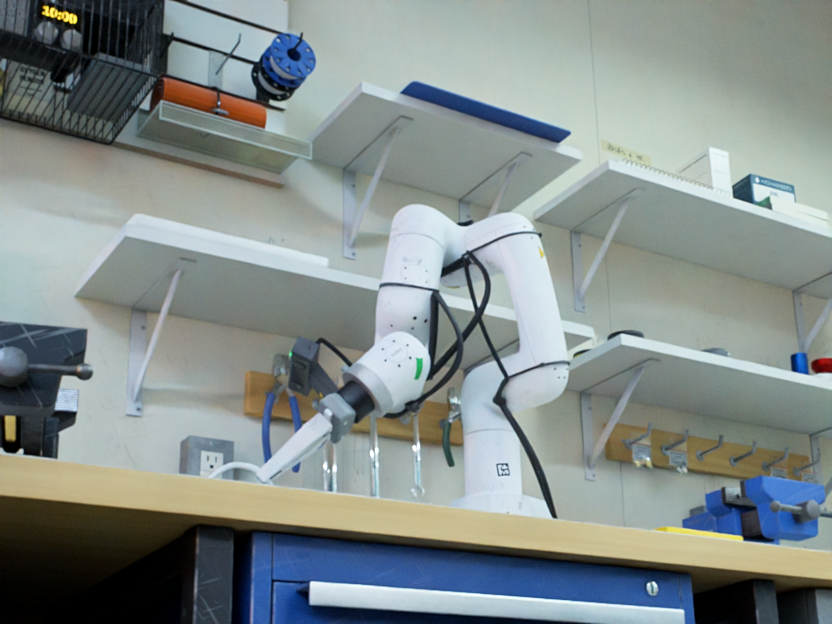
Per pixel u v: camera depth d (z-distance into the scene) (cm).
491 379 182.4
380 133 218.1
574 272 253.1
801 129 309.8
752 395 251.8
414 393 174.2
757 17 312.9
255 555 132.5
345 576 137.7
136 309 198.0
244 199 215.5
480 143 222.6
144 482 124.9
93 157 202.1
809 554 175.1
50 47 176.3
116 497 122.9
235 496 129.9
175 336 201.2
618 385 242.7
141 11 199.5
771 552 171.1
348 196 227.4
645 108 279.8
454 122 215.7
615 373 236.3
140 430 193.5
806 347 285.2
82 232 197.4
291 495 133.5
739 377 241.3
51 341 122.4
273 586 132.8
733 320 276.1
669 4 295.0
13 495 117.6
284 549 134.6
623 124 274.3
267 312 202.3
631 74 280.5
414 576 142.5
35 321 189.2
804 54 319.6
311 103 229.2
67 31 181.0
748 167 294.1
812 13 326.8
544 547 150.0
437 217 181.8
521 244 179.9
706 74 295.3
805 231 261.3
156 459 193.6
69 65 183.1
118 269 185.1
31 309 189.4
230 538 131.5
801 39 320.7
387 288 175.1
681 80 289.6
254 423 204.6
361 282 194.8
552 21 271.1
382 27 243.8
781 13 319.1
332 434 169.8
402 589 137.3
